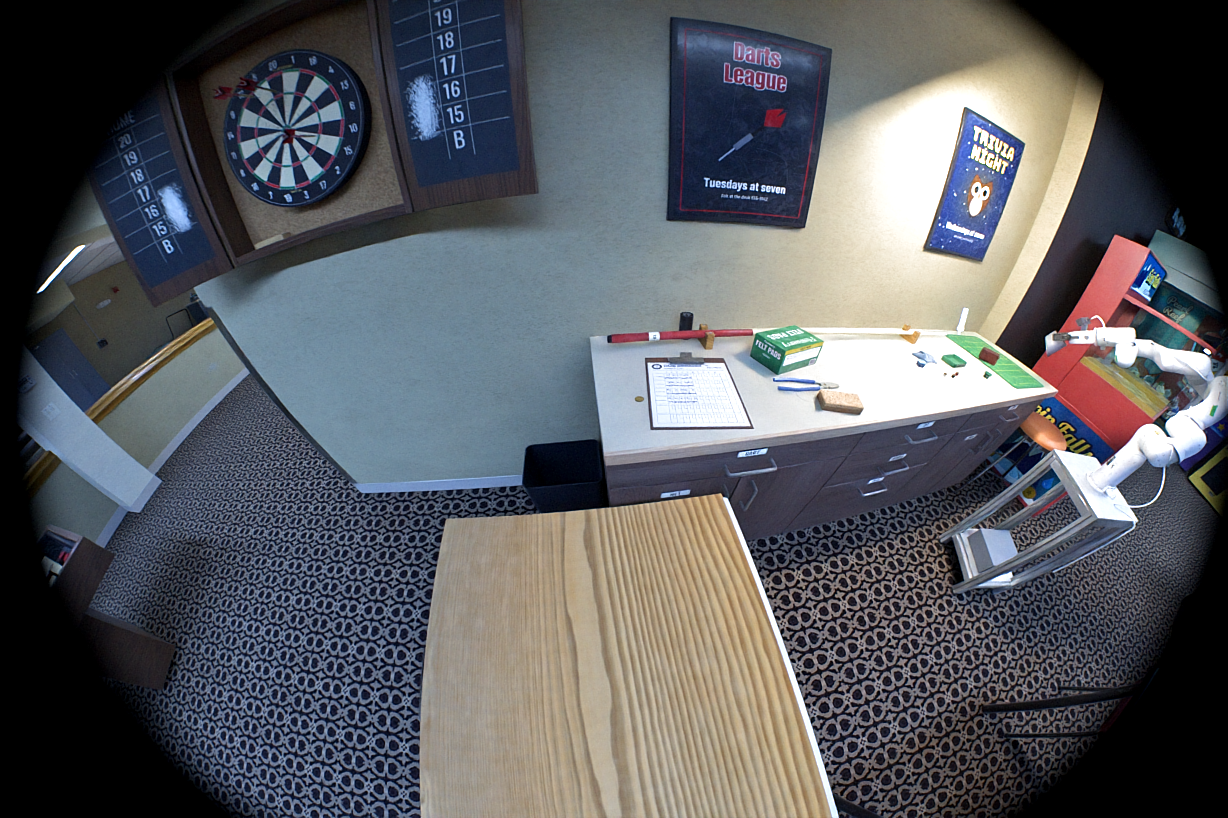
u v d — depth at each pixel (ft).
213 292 2.114
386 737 2.157
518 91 1.361
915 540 4.115
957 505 4.489
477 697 1.238
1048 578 2.949
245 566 3.573
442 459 4.653
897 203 2.512
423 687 1.238
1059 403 3.403
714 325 3.539
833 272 3.139
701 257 2.934
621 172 2.278
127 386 4.060
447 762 0.925
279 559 3.825
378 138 1.673
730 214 2.593
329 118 1.362
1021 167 1.933
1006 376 2.902
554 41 1.400
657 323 3.444
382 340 3.083
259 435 6.271
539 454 4.545
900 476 3.534
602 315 3.295
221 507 4.428
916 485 3.967
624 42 1.457
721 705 1.222
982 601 3.064
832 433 2.338
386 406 3.754
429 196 1.896
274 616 3.054
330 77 1.124
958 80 1.374
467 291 2.881
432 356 3.346
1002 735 1.479
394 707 2.486
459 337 3.235
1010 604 2.874
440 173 1.767
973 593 3.205
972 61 1.162
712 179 2.343
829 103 1.810
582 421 4.412
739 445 2.264
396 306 2.842
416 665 2.974
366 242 2.314
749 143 2.104
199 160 1.070
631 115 1.923
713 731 1.113
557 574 1.857
